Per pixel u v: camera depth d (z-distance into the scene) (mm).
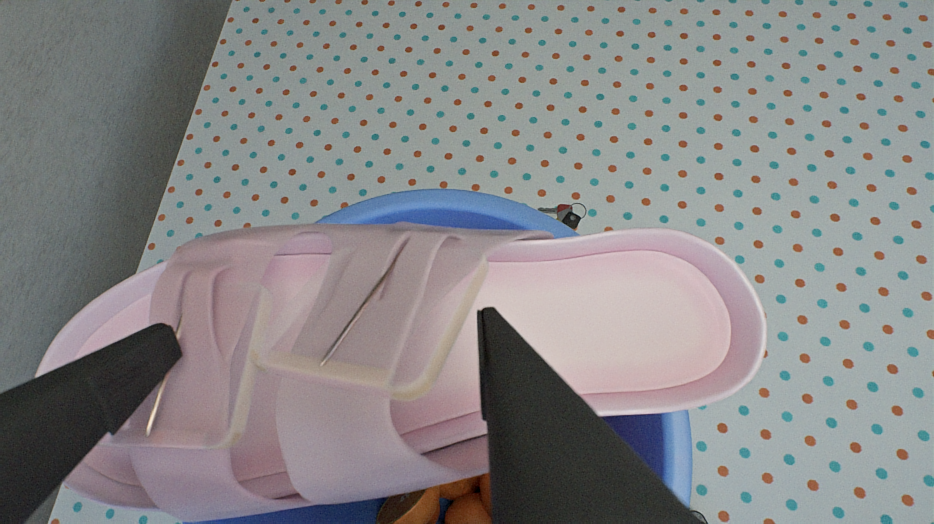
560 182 658
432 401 155
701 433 545
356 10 790
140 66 849
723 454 536
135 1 827
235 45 795
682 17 718
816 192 615
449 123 705
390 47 759
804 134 641
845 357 553
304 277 163
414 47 754
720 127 657
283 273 163
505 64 726
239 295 127
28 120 666
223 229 691
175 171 731
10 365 669
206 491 117
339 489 97
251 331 161
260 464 155
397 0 787
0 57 625
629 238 154
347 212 307
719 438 541
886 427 527
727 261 155
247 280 129
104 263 808
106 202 802
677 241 157
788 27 693
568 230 288
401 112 720
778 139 643
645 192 640
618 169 654
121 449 155
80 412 85
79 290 765
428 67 740
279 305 162
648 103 680
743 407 548
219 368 115
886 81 652
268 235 142
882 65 660
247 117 747
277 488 146
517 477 55
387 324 100
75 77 730
